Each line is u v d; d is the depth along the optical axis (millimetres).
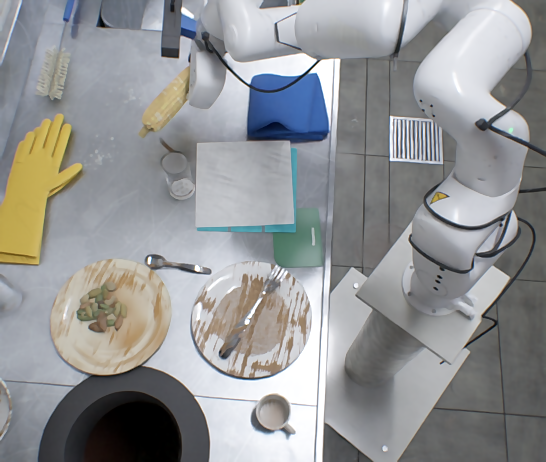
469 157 730
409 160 2200
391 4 680
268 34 890
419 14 700
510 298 1995
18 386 1003
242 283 1070
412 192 2147
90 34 1300
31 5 1250
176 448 1779
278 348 1024
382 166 2188
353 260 2041
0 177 1159
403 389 1858
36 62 1269
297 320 1041
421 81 664
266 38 889
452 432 1823
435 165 2193
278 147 1191
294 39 922
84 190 1150
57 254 1097
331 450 1798
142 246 1106
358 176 2171
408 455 1795
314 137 1198
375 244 2065
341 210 2115
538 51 2408
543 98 2317
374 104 2296
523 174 2182
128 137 1198
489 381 1885
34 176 1141
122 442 1614
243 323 1019
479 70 655
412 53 2395
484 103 645
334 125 1208
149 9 1674
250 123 1191
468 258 778
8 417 920
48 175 1143
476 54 658
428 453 1798
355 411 1830
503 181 746
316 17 753
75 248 1102
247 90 1247
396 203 2129
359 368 1702
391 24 683
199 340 1018
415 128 2256
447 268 799
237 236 1116
